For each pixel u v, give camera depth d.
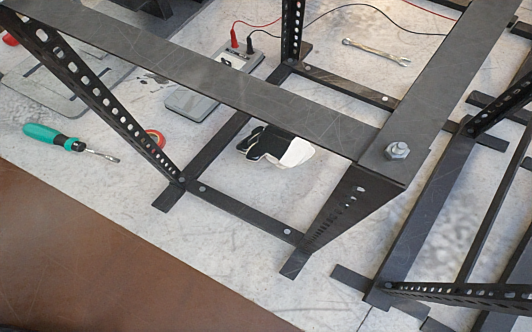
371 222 0.709
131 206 0.726
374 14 0.931
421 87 0.204
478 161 0.761
